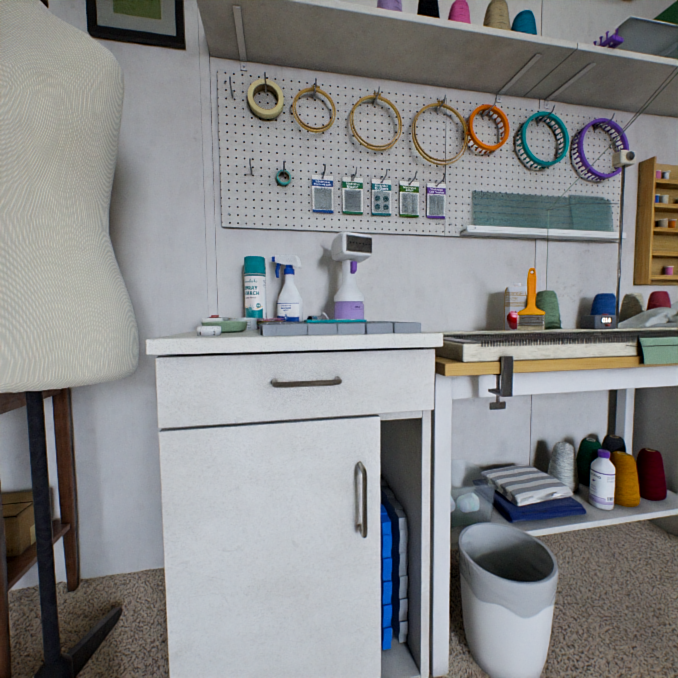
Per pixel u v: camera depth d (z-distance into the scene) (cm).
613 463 116.2
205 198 107.4
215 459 57.3
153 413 108.9
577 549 119.5
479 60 107.9
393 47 102.4
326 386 60.2
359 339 58.8
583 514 107.8
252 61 107.5
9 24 53.7
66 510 100.8
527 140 126.1
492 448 133.8
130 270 105.0
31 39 53.6
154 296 106.8
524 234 123.5
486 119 122.4
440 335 61.7
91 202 61.1
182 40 101.4
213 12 90.0
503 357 65.8
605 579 105.7
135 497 109.4
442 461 74.4
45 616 65.8
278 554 60.4
